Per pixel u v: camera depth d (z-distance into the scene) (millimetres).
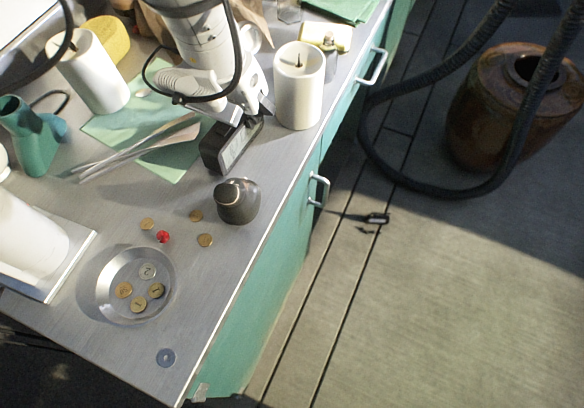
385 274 1449
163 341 509
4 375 1301
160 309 518
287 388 1271
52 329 518
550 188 1613
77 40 619
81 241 565
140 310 522
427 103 1843
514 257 1473
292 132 670
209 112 478
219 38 388
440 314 1377
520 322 1360
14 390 1279
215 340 533
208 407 1246
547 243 1498
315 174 810
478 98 1317
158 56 764
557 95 1251
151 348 505
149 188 620
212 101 416
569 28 892
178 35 376
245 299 673
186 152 652
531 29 2074
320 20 808
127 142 664
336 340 1348
